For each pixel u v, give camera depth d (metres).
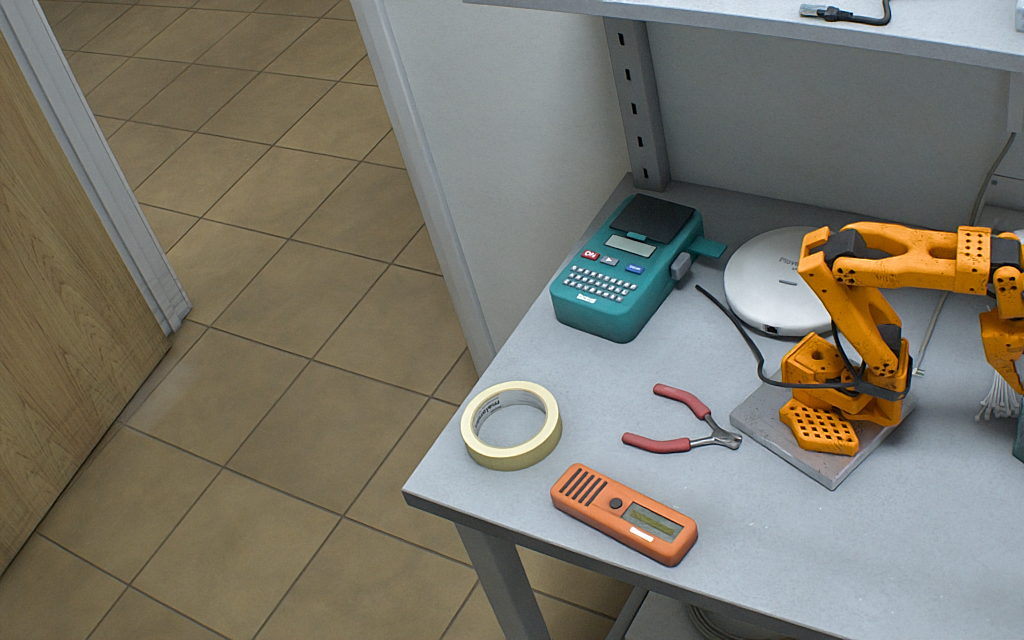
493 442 1.198
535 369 1.263
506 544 1.269
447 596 2.007
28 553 2.271
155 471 2.378
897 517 1.024
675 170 1.449
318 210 2.947
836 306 0.956
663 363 1.230
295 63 3.564
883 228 0.939
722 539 1.051
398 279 2.677
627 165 1.486
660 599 1.709
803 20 0.901
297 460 2.322
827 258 0.937
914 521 1.017
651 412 1.184
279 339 2.609
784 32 0.914
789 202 1.379
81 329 2.381
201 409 2.491
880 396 1.014
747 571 1.020
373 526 2.158
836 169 1.314
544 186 1.597
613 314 1.234
